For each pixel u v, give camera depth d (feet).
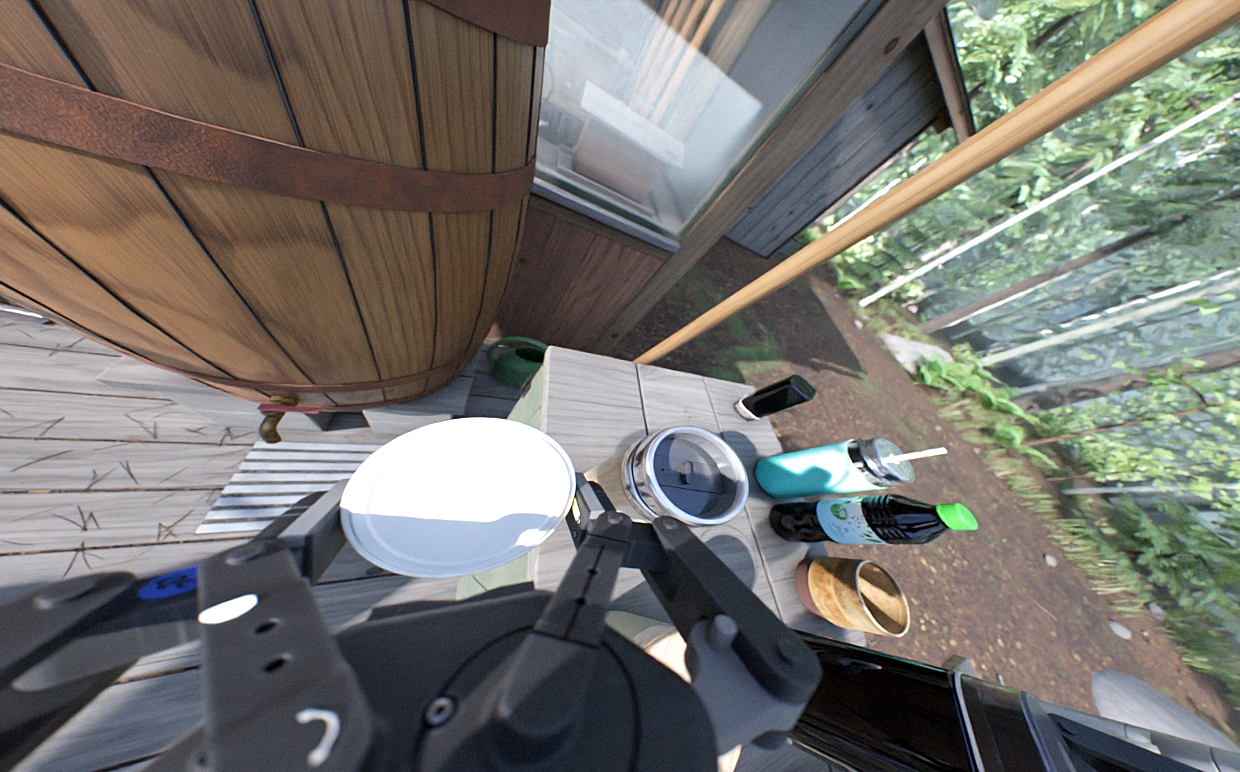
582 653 0.165
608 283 3.349
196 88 0.564
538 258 2.959
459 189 0.957
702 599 0.255
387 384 1.772
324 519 0.269
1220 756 0.857
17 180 0.610
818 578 1.173
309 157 0.699
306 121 0.656
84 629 0.165
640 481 0.595
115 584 0.182
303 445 2.659
